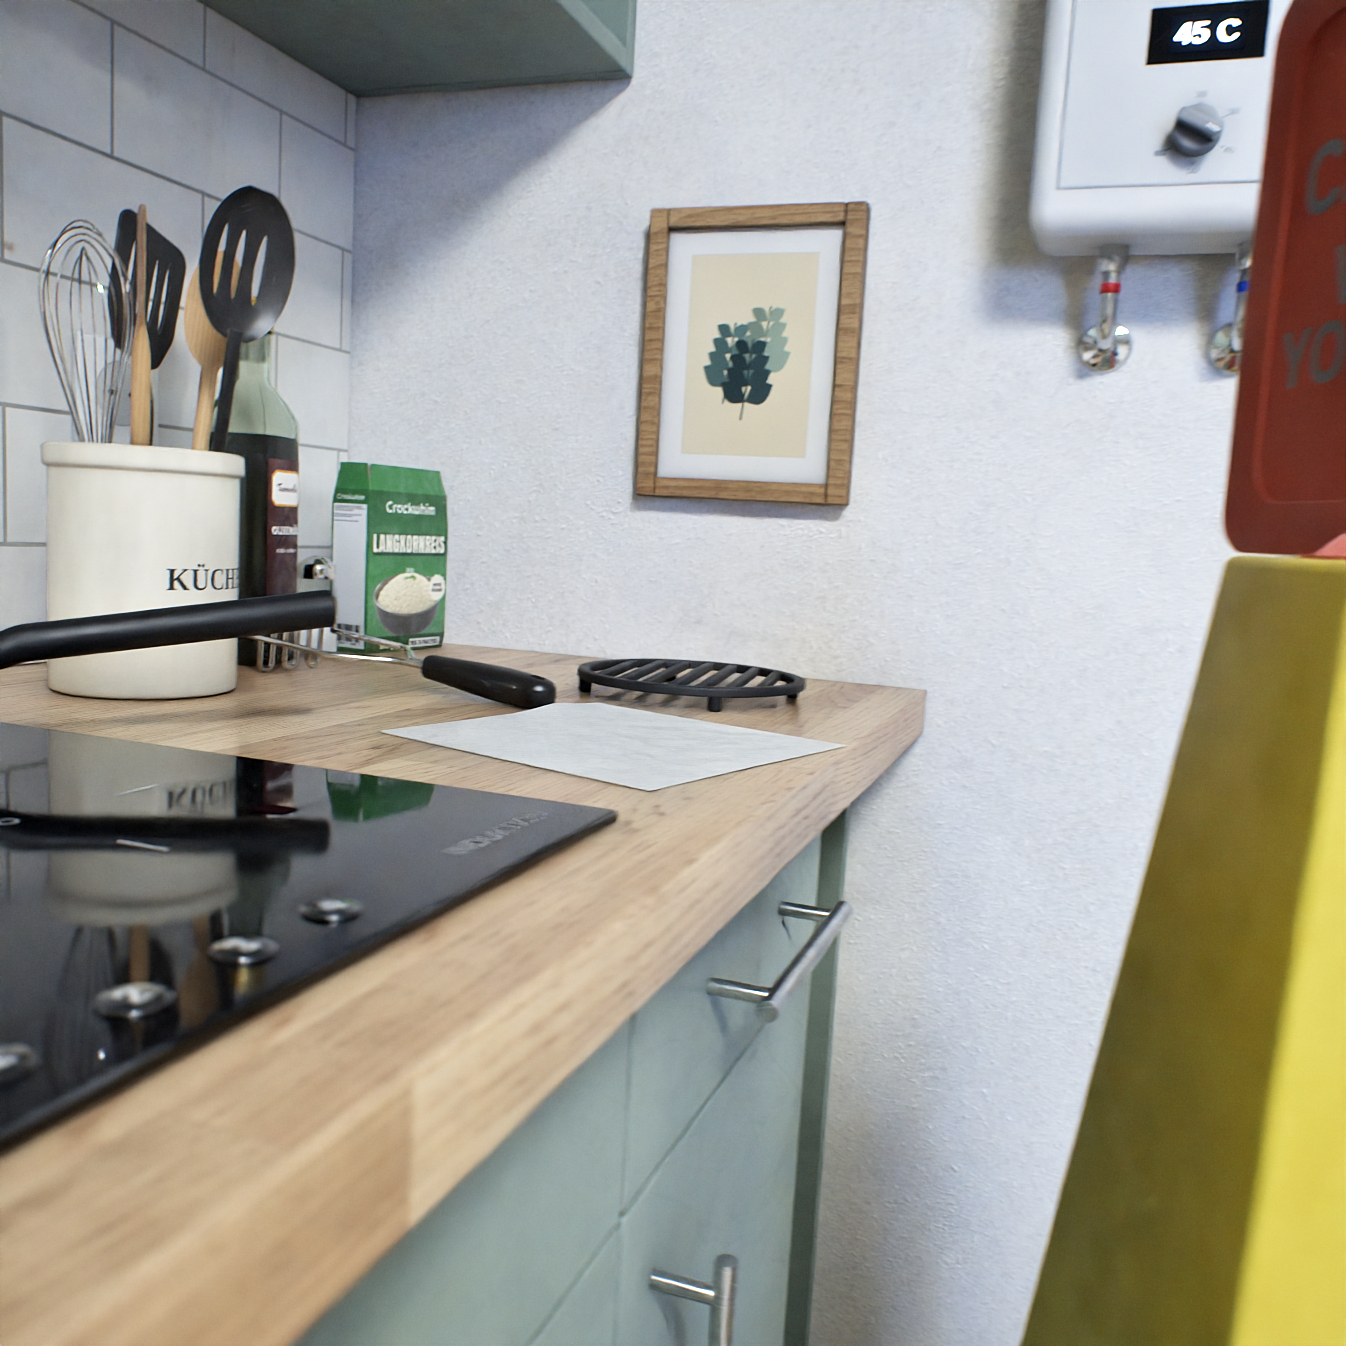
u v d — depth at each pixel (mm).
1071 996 1060
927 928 1097
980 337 1032
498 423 1194
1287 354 541
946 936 1092
